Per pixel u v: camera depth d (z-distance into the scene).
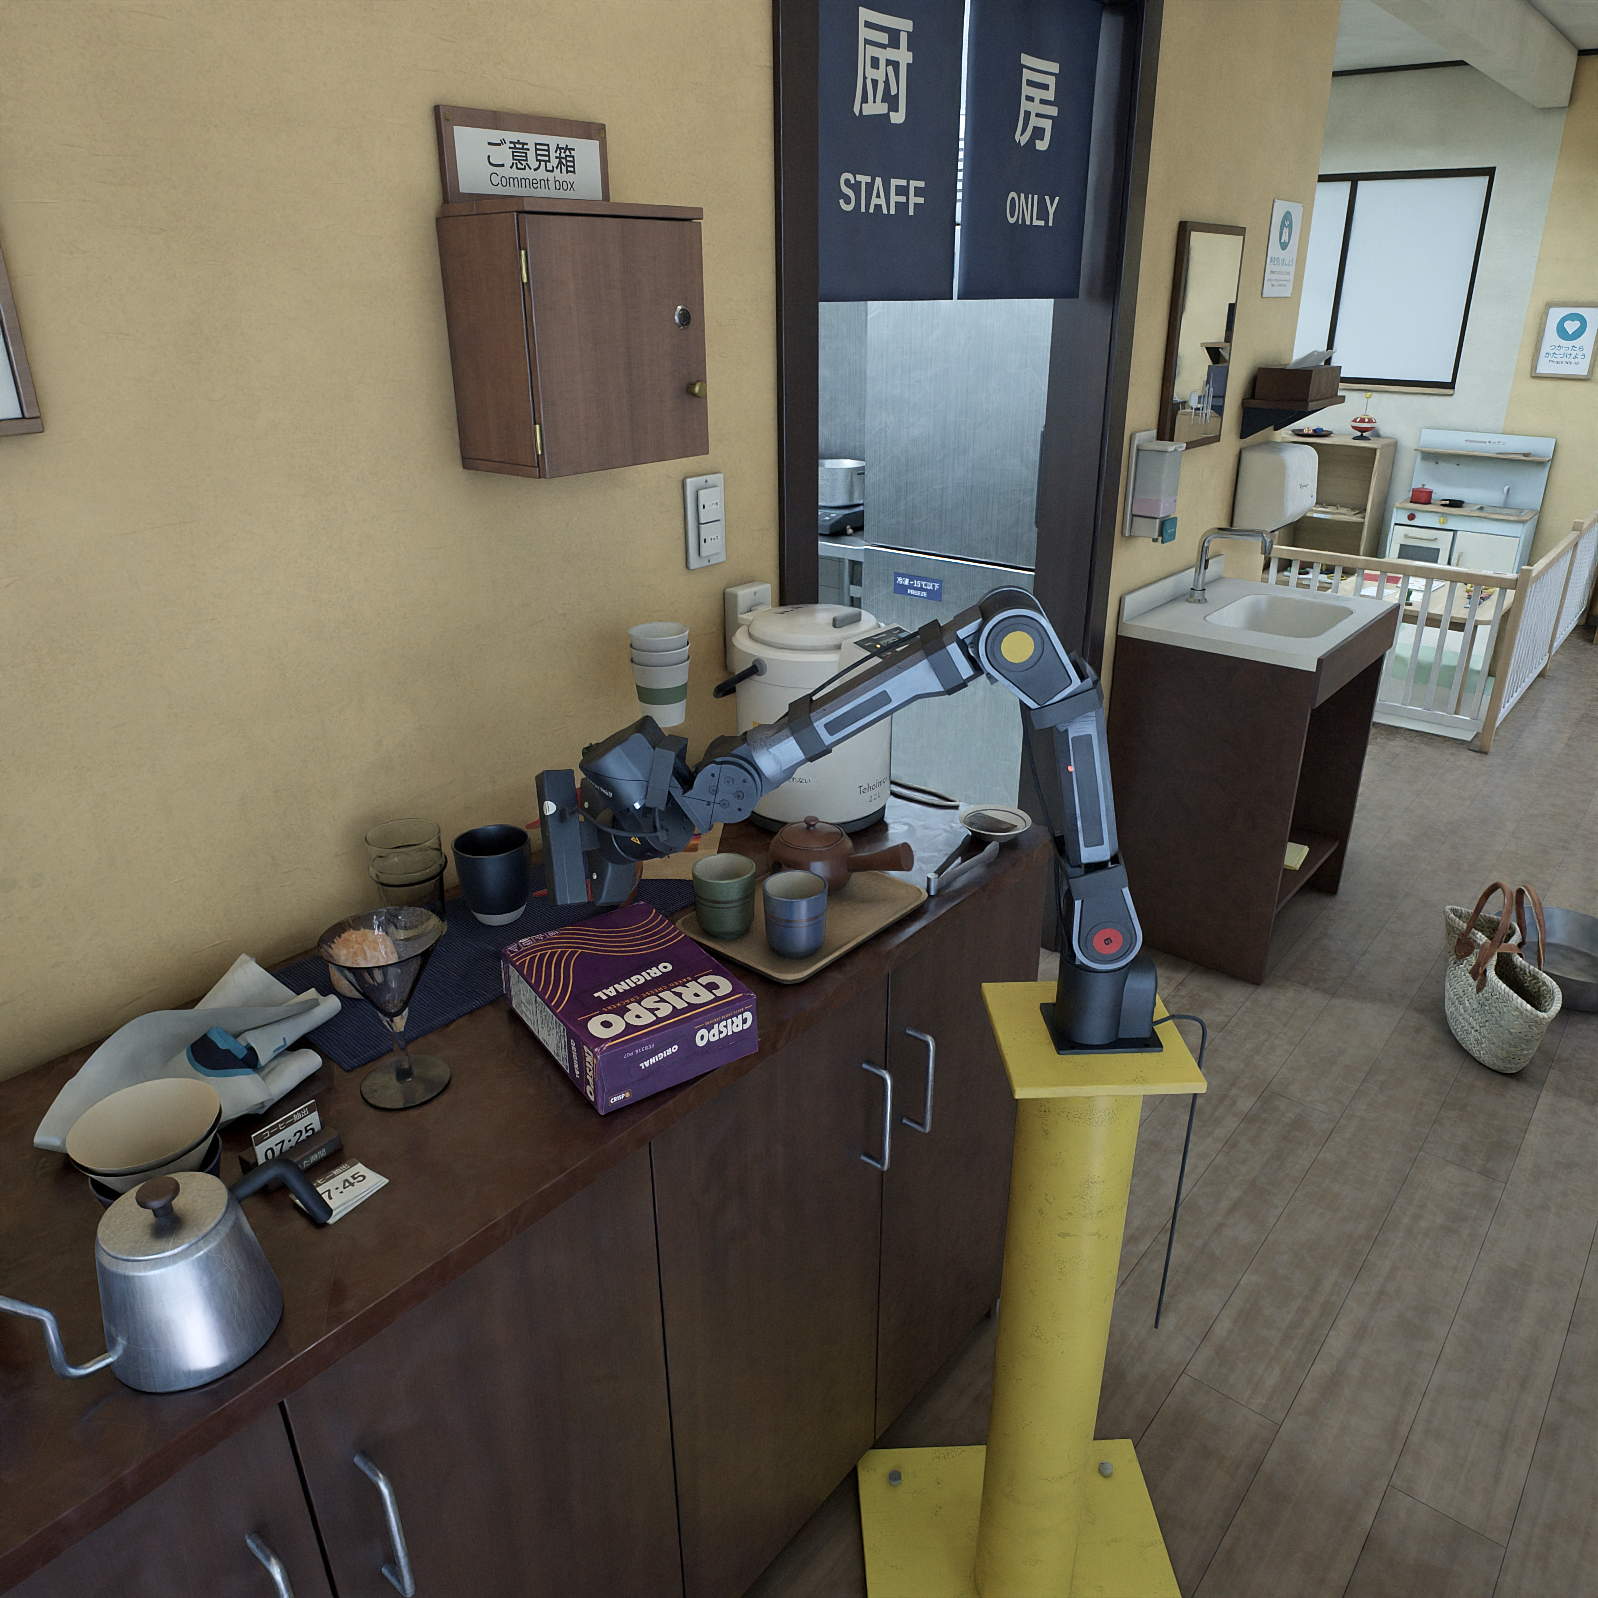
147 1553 0.729
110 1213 0.749
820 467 3.676
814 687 1.409
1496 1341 1.802
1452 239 5.588
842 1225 1.343
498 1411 0.959
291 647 1.170
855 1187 1.344
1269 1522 1.539
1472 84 5.285
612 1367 1.066
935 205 1.878
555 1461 1.035
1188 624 2.662
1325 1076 2.424
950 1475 1.596
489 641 1.355
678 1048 1.020
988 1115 1.590
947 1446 1.651
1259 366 2.979
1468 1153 2.201
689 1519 1.244
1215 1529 1.532
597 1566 1.130
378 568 1.223
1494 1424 1.668
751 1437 1.304
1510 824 3.553
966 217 1.965
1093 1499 1.561
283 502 1.126
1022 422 2.879
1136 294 2.337
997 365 2.874
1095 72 2.163
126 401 0.996
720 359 1.524
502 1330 0.938
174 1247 0.723
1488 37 3.870
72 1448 0.706
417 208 1.154
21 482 0.950
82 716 1.033
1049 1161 1.130
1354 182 5.759
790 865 1.308
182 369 1.025
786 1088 1.176
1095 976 1.066
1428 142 5.467
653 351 1.250
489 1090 1.031
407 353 1.186
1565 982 2.604
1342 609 2.810
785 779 1.023
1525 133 5.218
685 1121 1.058
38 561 0.975
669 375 1.275
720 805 1.017
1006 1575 1.380
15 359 0.911
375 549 1.214
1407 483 5.992
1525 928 2.489
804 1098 1.208
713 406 1.536
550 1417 1.014
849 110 1.672
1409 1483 1.586
